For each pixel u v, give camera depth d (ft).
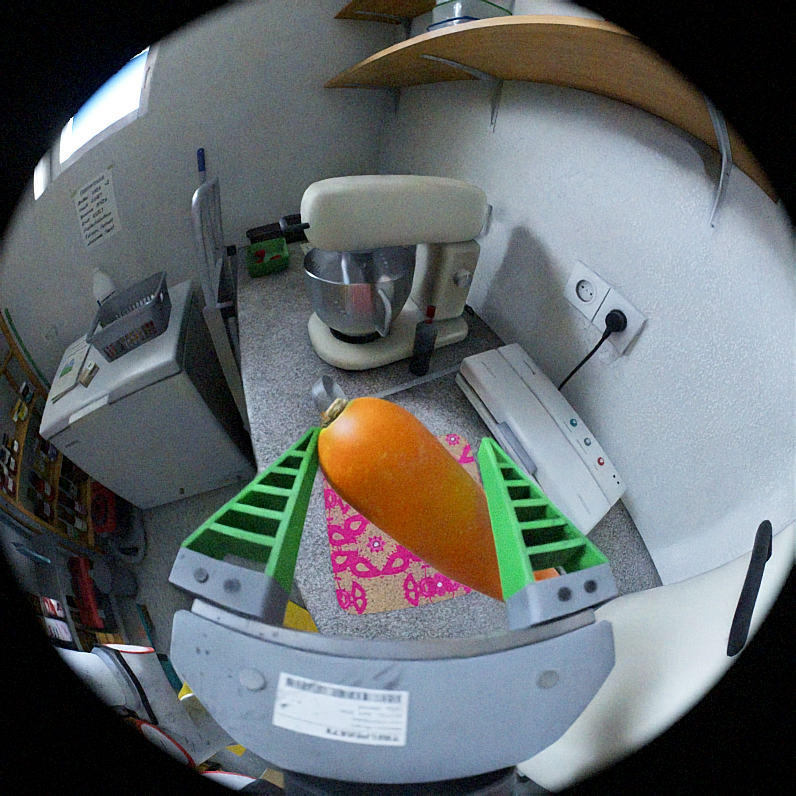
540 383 1.631
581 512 1.136
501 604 1.058
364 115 2.207
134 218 1.724
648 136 0.460
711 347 0.695
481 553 0.312
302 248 2.925
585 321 1.441
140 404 1.961
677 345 0.898
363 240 1.259
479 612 1.035
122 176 1.164
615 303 1.171
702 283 0.642
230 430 3.263
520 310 1.926
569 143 0.923
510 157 1.353
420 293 1.990
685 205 0.531
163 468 2.765
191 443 2.747
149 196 1.665
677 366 0.927
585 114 0.686
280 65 1.155
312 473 0.314
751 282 0.339
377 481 0.287
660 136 0.393
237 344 2.106
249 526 0.242
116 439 1.994
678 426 0.973
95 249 1.544
